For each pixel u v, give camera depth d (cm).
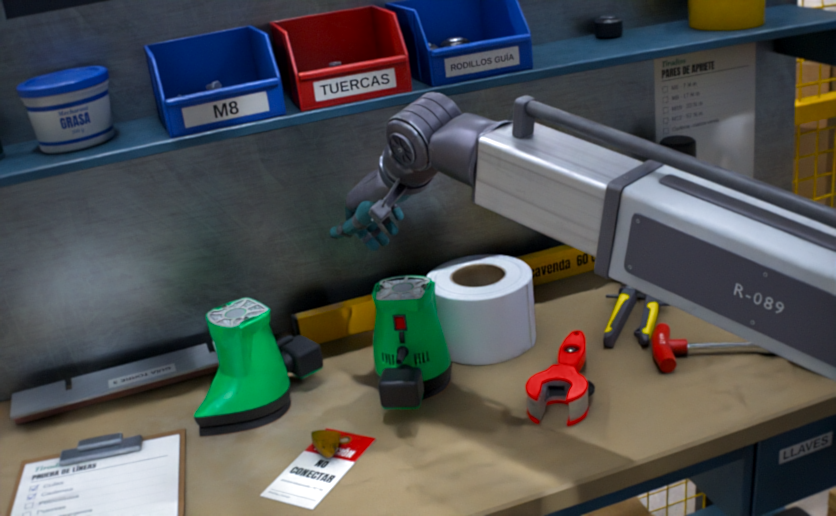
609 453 105.5
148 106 125.7
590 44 136.0
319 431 113.3
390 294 118.4
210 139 112.8
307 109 116.1
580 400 111.1
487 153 88.3
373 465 109.0
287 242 139.6
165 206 131.5
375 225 118.5
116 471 112.8
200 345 138.4
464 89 121.1
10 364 132.2
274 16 126.8
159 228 132.4
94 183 127.0
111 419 125.6
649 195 76.7
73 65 120.5
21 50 117.6
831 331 68.0
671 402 113.6
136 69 123.4
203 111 111.6
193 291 137.5
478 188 90.9
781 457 115.3
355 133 136.8
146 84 124.5
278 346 123.3
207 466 112.6
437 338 119.4
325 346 138.8
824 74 296.8
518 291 125.5
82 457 115.3
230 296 139.7
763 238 70.8
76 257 129.9
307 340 126.9
